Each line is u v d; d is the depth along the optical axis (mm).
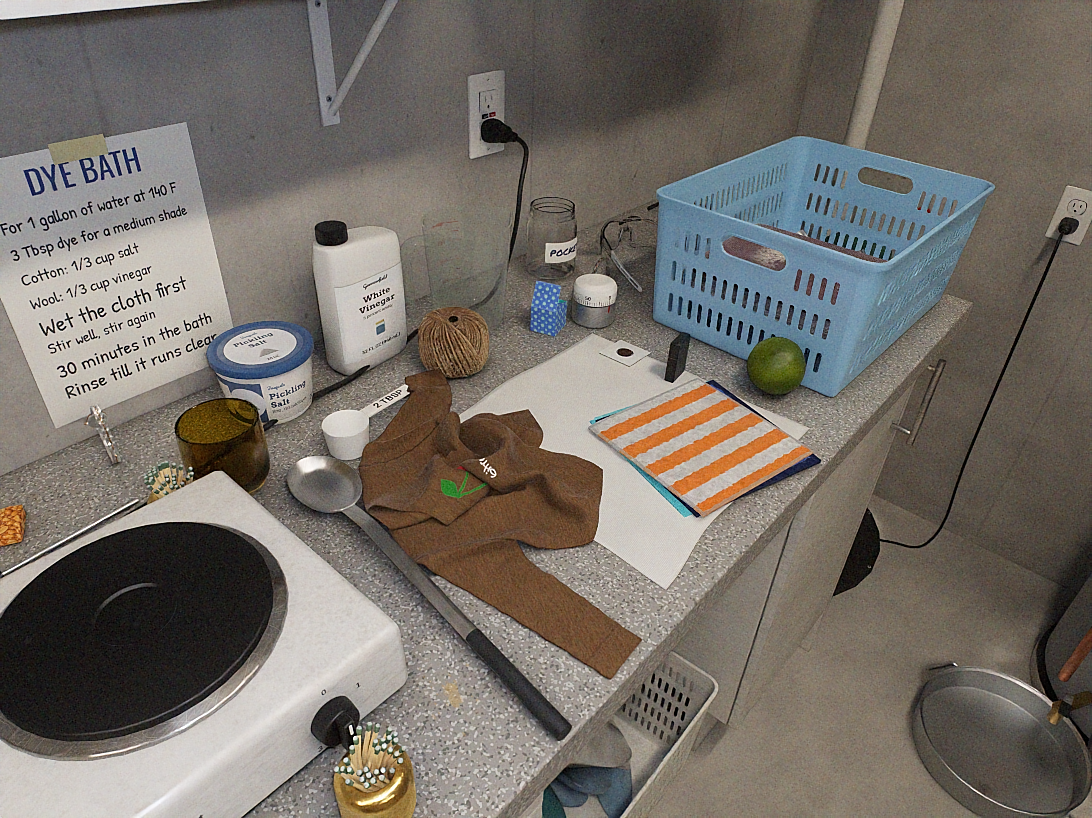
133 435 823
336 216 949
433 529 720
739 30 1482
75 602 525
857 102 1597
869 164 1171
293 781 517
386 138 957
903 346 1050
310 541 704
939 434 1960
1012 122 1561
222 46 757
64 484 754
